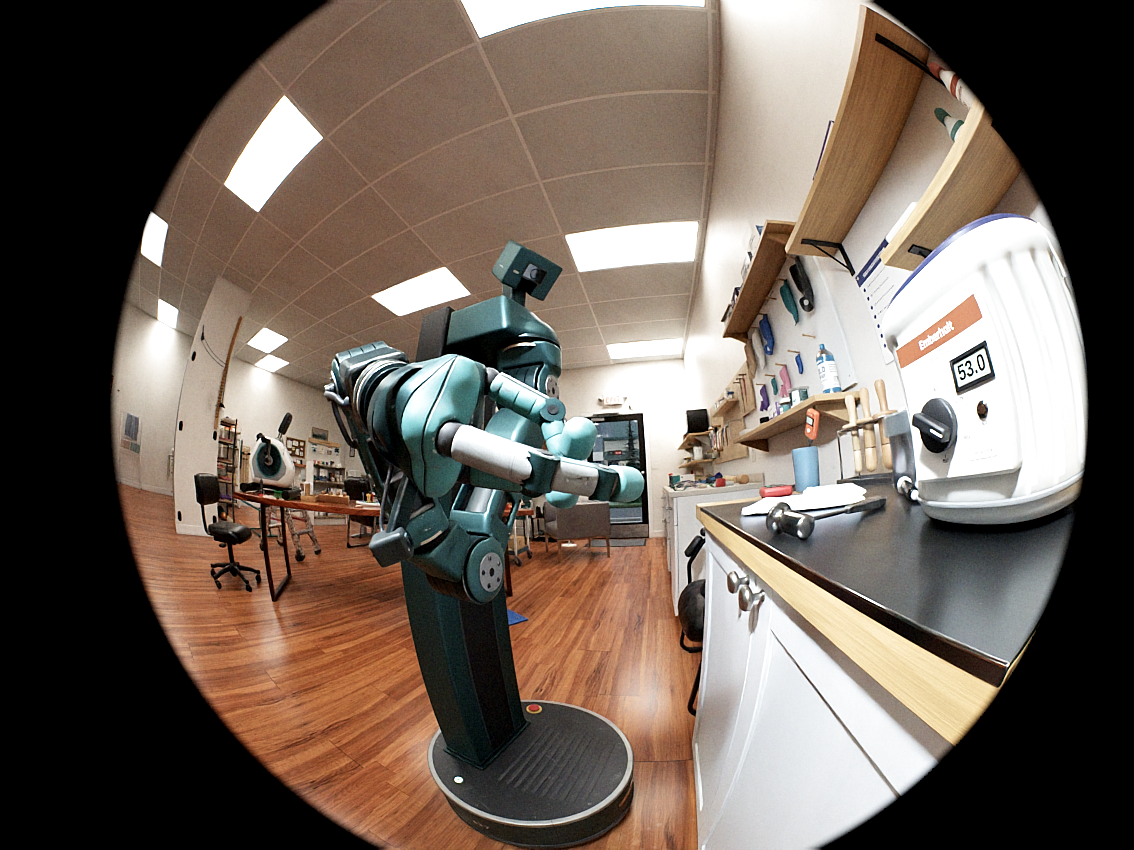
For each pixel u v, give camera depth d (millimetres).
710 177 1773
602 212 2202
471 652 476
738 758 181
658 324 4172
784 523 242
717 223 1986
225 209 707
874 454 489
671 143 1513
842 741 59
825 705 98
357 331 3528
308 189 1187
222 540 802
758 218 1256
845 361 775
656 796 341
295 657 579
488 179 1743
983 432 69
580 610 1985
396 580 2172
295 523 3255
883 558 119
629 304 3657
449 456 153
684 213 2186
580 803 244
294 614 935
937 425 102
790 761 93
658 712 791
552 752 423
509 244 610
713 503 686
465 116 1175
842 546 170
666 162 1683
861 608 86
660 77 1009
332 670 655
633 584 2551
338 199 1441
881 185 389
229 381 2918
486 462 148
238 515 2309
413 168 1462
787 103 580
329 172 1157
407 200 1737
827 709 93
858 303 667
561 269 652
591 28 684
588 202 2087
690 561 1378
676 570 1658
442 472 165
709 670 502
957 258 71
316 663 636
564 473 154
